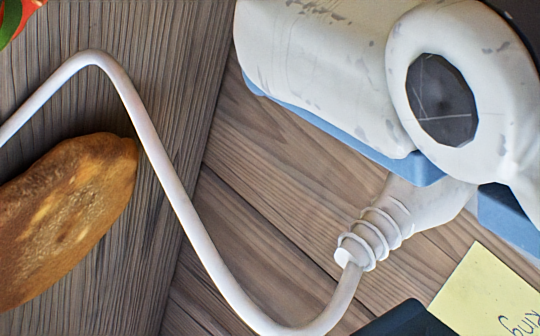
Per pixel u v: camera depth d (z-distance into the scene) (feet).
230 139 1.553
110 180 1.224
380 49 0.286
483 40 0.240
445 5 0.249
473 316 1.383
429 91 0.260
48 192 1.121
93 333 1.780
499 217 0.265
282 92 0.325
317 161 1.431
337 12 0.304
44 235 1.196
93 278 1.588
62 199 1.161
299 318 1.721
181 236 1.803
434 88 0.258
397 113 0.284
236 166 1.585
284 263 1.652
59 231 1.221
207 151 1.619
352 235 0.814
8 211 1.089
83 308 1.647
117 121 1.268
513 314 1.322
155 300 1.948
